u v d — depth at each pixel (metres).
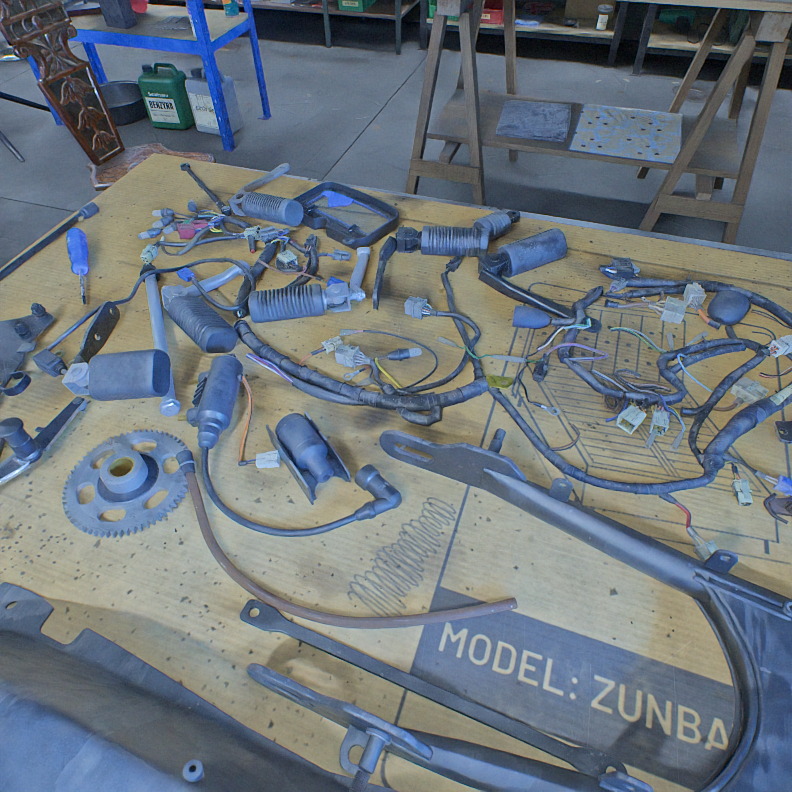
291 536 0.555
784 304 0.769
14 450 0.592
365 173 2.520
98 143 1.893
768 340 0.724
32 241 2.226
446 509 0.575
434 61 1.807
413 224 0.917
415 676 0.473
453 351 0.724
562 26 3.261
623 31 3.535
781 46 1.502
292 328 0.759
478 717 0.448
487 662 0.479
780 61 1.525
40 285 0.833
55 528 0.571
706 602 0.493
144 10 2.633
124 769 0.351
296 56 3.490
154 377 0.638
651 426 0.623
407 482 0.597
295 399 0.676
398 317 0.769
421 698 0.462
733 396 0.665
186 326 0.717
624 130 2.062
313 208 0.926
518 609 0.507
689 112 2.854
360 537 0.557
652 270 0.824
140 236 0.894
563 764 0.430
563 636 0.491
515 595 0.516
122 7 2.429
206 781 0.364
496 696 0.462
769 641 0.453
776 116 2.803
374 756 0.394
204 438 0.607
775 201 2.297
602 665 0.475
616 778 0.377
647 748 0.436
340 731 0.448
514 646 0.487
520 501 0.552
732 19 3.115
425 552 0.545
